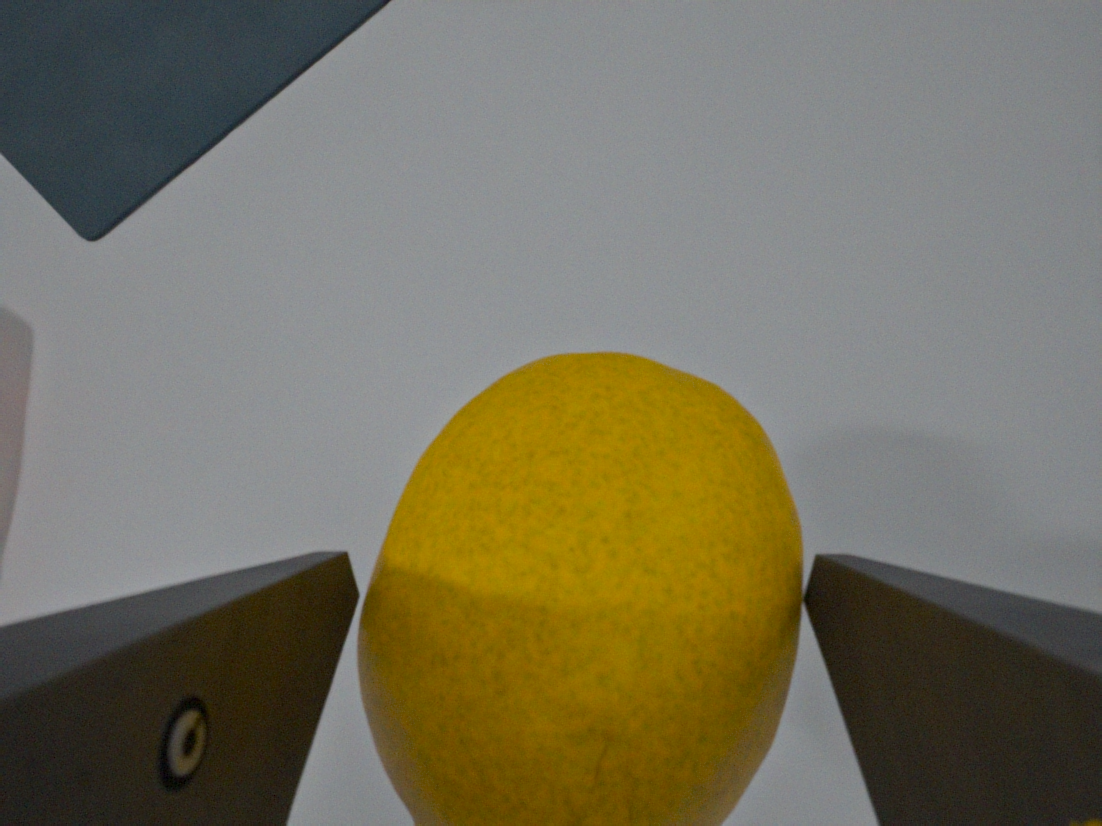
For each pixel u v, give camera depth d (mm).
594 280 298
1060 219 300
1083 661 53
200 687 70
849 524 269
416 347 293
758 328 291
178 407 288
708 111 319
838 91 320
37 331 299
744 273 298
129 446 285
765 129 316
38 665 53
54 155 318
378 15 337
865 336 289
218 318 298
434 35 334
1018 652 60
